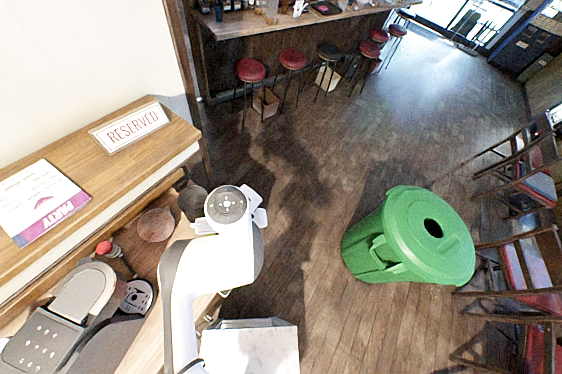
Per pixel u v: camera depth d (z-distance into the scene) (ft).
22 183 1.276
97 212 1.326
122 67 1.590
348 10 7.325
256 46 7.088
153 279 2.325
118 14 1.390
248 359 2.592
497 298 5.286
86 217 1.277
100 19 1.327
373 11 7.988
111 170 1.440
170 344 0.855
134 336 2.007
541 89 12.196
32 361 1.207
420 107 10.467
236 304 4.694
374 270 4.572
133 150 1.551
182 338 0.876
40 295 2.058
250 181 6.398
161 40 1.724
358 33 10.333
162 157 1.568
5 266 1.072
